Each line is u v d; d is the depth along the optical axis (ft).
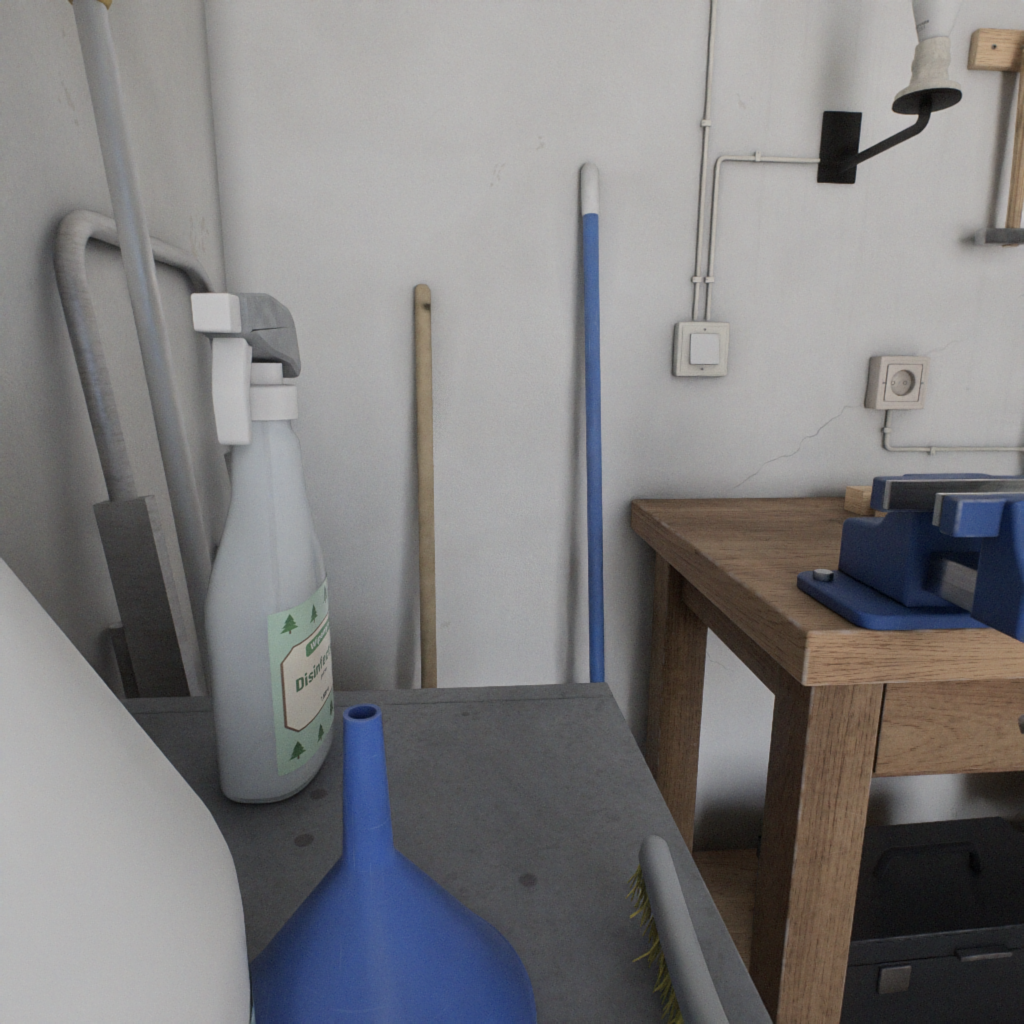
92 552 2.062
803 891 2.227
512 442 3.608
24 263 1.751
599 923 0.969
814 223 3.508
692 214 3.446
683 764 3.701
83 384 1.886
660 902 0.867
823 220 3.509
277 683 1.176
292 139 3.215
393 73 3.194
